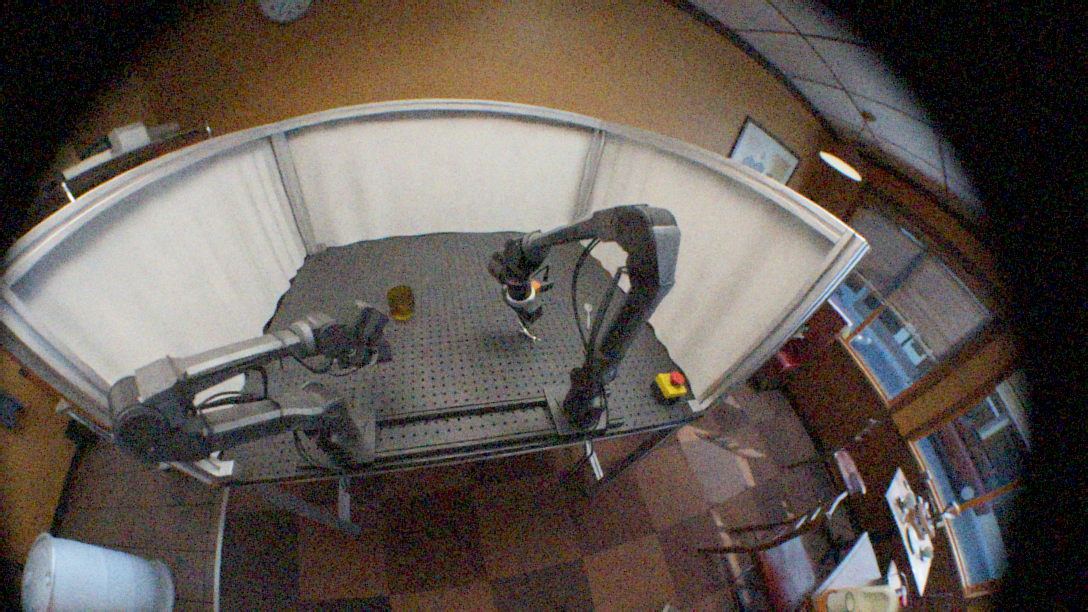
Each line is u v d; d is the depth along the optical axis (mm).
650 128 1090
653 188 680
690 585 1242
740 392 2119
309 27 386
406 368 673
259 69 452
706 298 623
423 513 1354
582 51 713
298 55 481
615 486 1535
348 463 502
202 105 441
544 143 830
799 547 929
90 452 1026
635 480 1566
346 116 564
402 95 822
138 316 257
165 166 198
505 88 882
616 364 481
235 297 550
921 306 730
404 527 1304
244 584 990
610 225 295
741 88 741
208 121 523
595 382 484
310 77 596
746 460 1725
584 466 1585
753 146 1076
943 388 651
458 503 1403
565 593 1209
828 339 1533
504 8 510
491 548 1299
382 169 812
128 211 176
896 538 991
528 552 1305
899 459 1044
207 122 471
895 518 731
